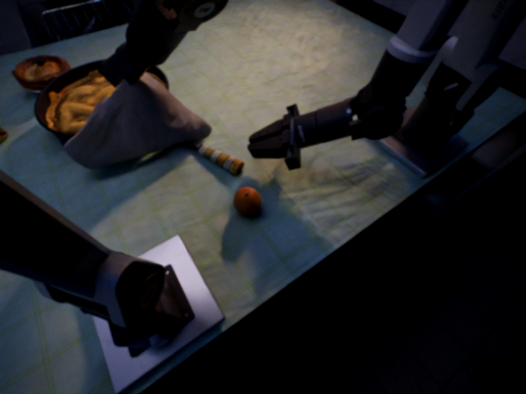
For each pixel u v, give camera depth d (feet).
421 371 3.256
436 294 3.776
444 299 3.738
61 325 1.123
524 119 3.508
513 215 4.524
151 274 0.753
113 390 0.999
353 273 3.940
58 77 1.779
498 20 1.002
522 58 2.523
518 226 4.404
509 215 4.523
